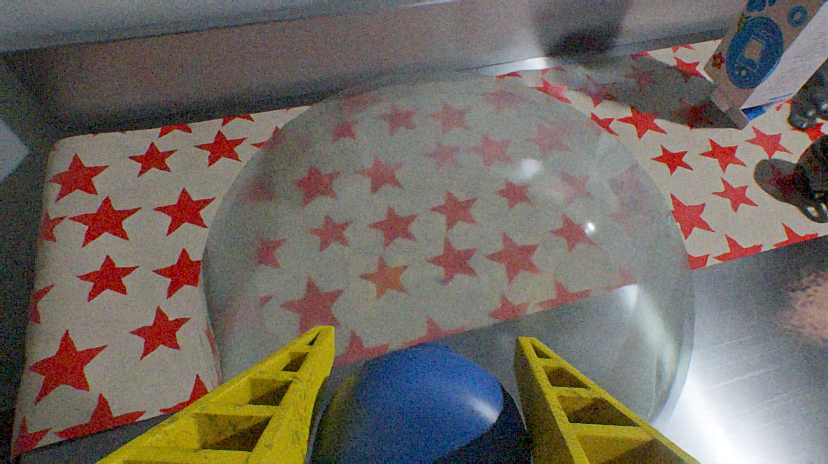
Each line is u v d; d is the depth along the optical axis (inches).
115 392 15.67
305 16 20.52
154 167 20.61
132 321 17.00
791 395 17.09
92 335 16.57
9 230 26.70
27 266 29.40
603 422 3.51
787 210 21.49
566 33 25.36
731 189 21.96
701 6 26.64
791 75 21.07
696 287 19.18
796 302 19.09
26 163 23.57
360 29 21.66
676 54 26.97
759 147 23.38
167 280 17.88
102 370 15.97
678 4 26.02
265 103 23.15
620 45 27.21
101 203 19.31
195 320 17.18
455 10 22.29
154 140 21.42
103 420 15.18
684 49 27.27
